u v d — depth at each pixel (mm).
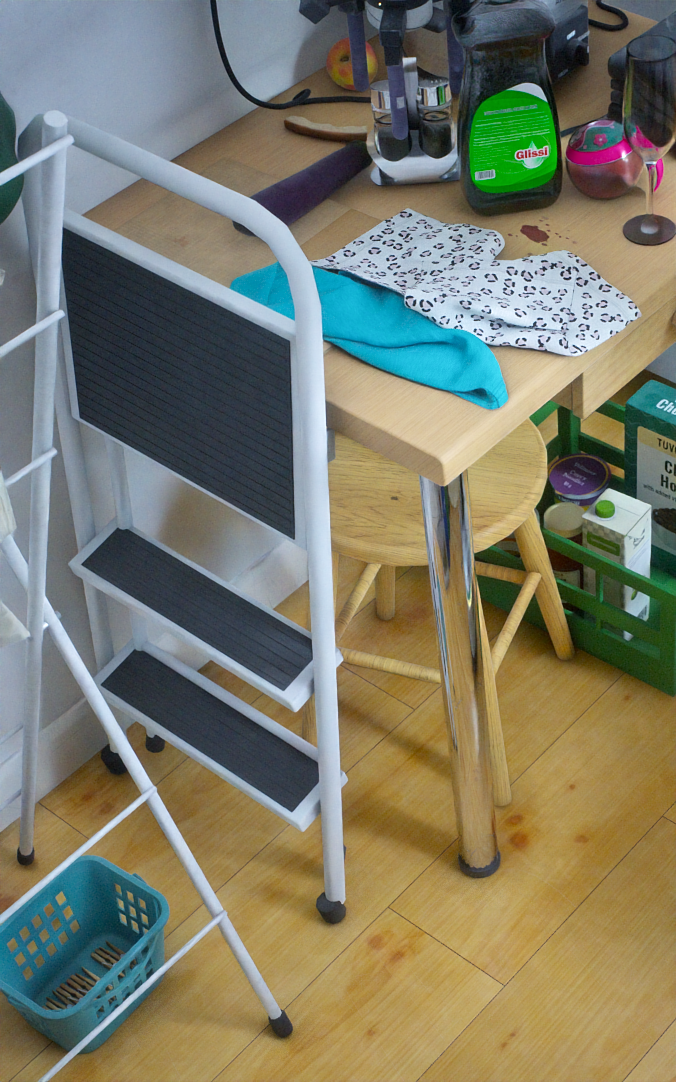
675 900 2245
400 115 1864
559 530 2474
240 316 1749
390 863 2300
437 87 1939
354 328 1810
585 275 1877
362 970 2192
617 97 2048
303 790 2127
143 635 2268
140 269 1814
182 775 2413
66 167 1958
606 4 2289
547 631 2566
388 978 2182
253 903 2265
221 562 2494
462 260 1874
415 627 2586
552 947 2204
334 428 1786
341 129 2083
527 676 2513
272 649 2016
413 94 1986
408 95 1986
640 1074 2081
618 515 2403
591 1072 2085
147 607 2082
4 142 1796
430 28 2032
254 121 2126
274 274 1879
